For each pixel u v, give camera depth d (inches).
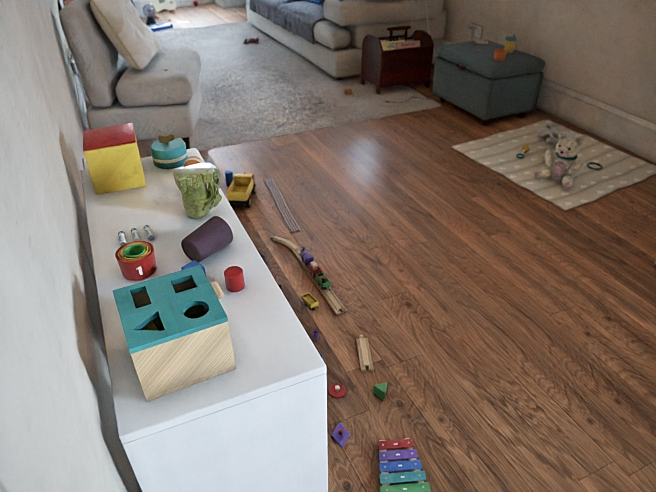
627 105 120.04
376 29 159.59
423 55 152.18
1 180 22.35
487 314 76.17
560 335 72.46
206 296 33.13
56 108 59.85
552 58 136.54
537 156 118.69
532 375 66.68
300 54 183.45
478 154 119.46
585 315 75.71
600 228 94.53
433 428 60.43
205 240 42.96
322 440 39.11
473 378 66.43
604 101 125.45
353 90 156.39
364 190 106.72
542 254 88.14
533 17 138.72
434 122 136.16
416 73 154.50
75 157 70.19
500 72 124.88
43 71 55.14
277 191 106.42
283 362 34.79
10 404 15.52
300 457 39.11
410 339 72.23
